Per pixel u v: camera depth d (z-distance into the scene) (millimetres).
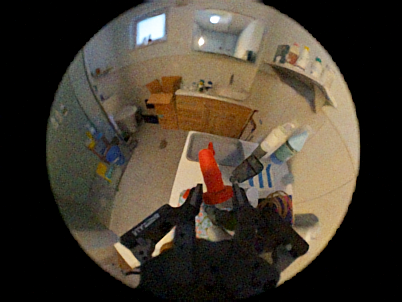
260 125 806
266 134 694
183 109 1147
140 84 1149
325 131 151
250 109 985
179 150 1348
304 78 157
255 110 864
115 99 990
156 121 1562
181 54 786
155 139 1416
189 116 1236
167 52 743
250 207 61
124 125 1241
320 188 141
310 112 238
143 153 1238
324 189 116
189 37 567
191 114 1203
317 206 119
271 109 624
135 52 624
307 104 248
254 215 55
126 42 393
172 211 66
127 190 880
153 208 835
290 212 223
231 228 170
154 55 753
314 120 217
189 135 419
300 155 318
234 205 80
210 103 1026
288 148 279
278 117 536
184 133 1555
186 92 965
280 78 412
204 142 401
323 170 150
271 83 576
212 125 1320
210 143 375
